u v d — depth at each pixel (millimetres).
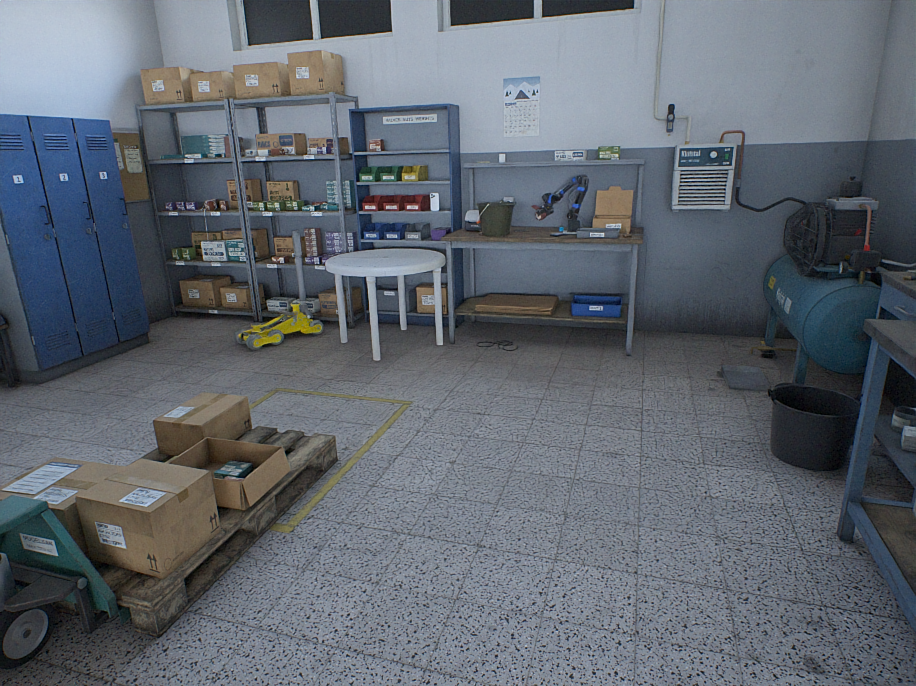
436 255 4672
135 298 4853
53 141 4097
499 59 4720
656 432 3198
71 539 1863
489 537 2359
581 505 2556
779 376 3931
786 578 2089
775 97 4241
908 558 1907
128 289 4780
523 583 2101
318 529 2441
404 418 3457
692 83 4370
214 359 4590
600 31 4449
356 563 2229
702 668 1736
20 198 3909
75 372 4387
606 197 4654
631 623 1909
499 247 4454
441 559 2238
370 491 2709
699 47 4289
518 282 5219
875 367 2066
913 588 1778
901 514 2134
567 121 4705
